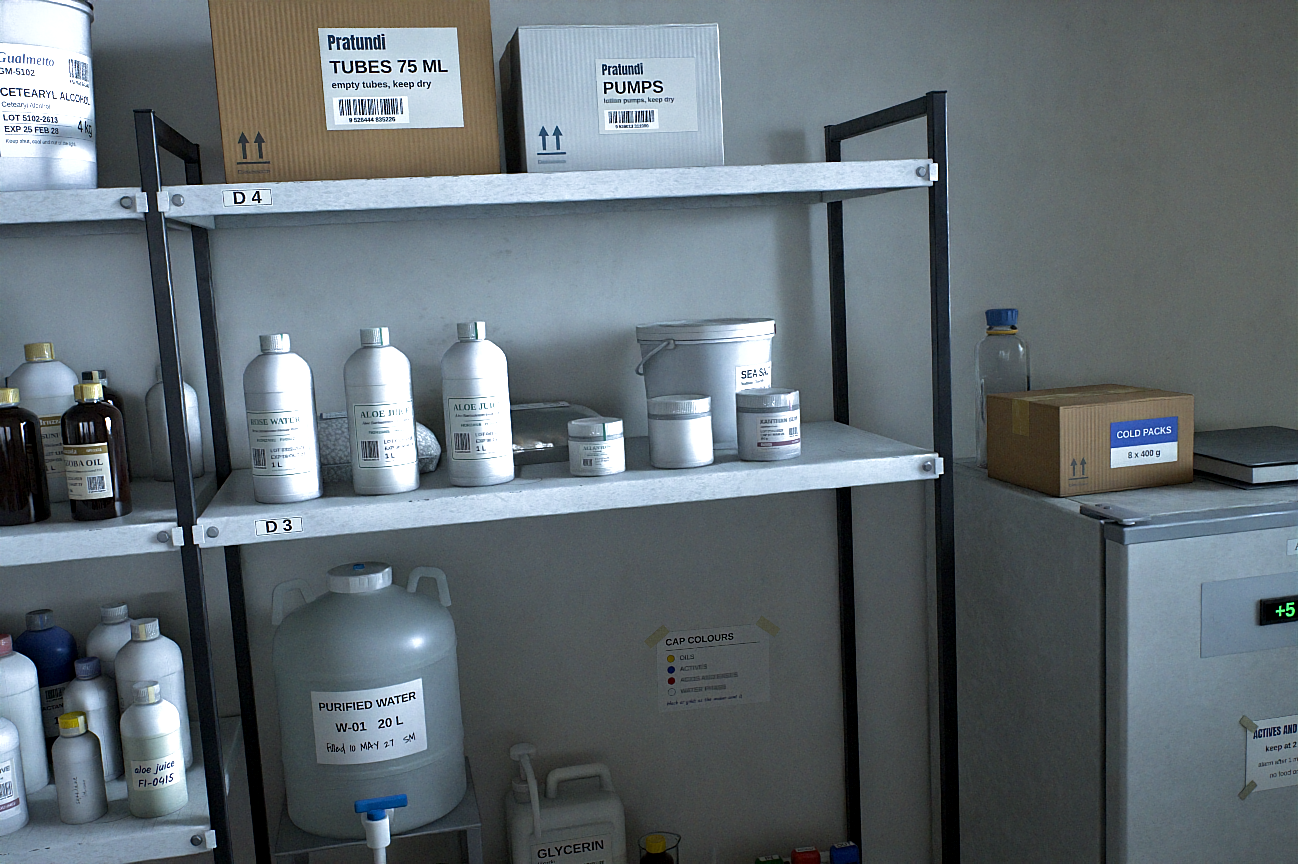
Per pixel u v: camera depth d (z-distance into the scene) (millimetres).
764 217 2170
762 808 2312
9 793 1644
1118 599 1693
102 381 1885
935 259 1771
